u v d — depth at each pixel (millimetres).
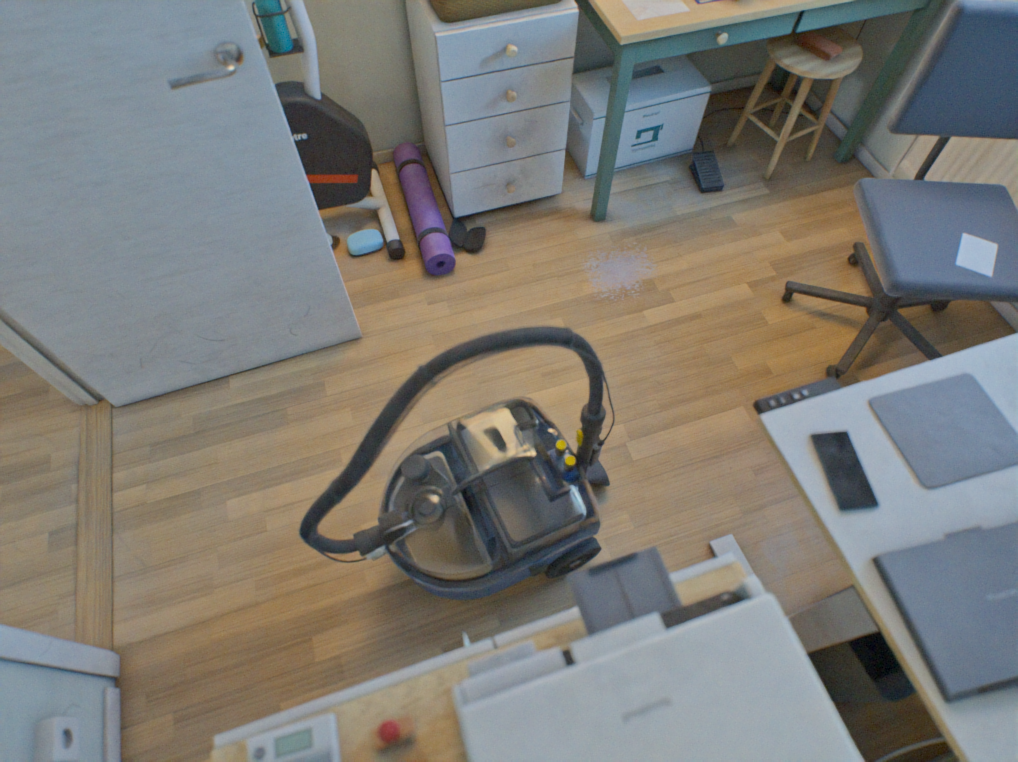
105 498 1773
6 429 1886
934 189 1787
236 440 1875
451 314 2129
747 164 2541
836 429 1134
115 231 1425
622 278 2220
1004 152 1911
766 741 711
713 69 2682
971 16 1453
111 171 1307
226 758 859
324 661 1563
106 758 1407
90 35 1094
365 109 2312
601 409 1379
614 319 2126
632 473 1835
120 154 1284
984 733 885
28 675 1251
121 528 1732
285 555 1699
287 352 1995
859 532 1035
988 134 1688
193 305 1691
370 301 2154
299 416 1920
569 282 2208
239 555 1698
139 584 1655
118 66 1150
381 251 2274
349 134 1982
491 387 1981
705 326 2115
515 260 2259
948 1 2045
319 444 1872
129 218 1411
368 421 1914
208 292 1672
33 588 1647
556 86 1963
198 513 1757
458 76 1826
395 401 932
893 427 1133
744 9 1783
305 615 1619
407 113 2382
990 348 1230
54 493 1783
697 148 2588
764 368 2030
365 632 1600
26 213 1316
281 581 1663
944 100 1619
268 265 1670
